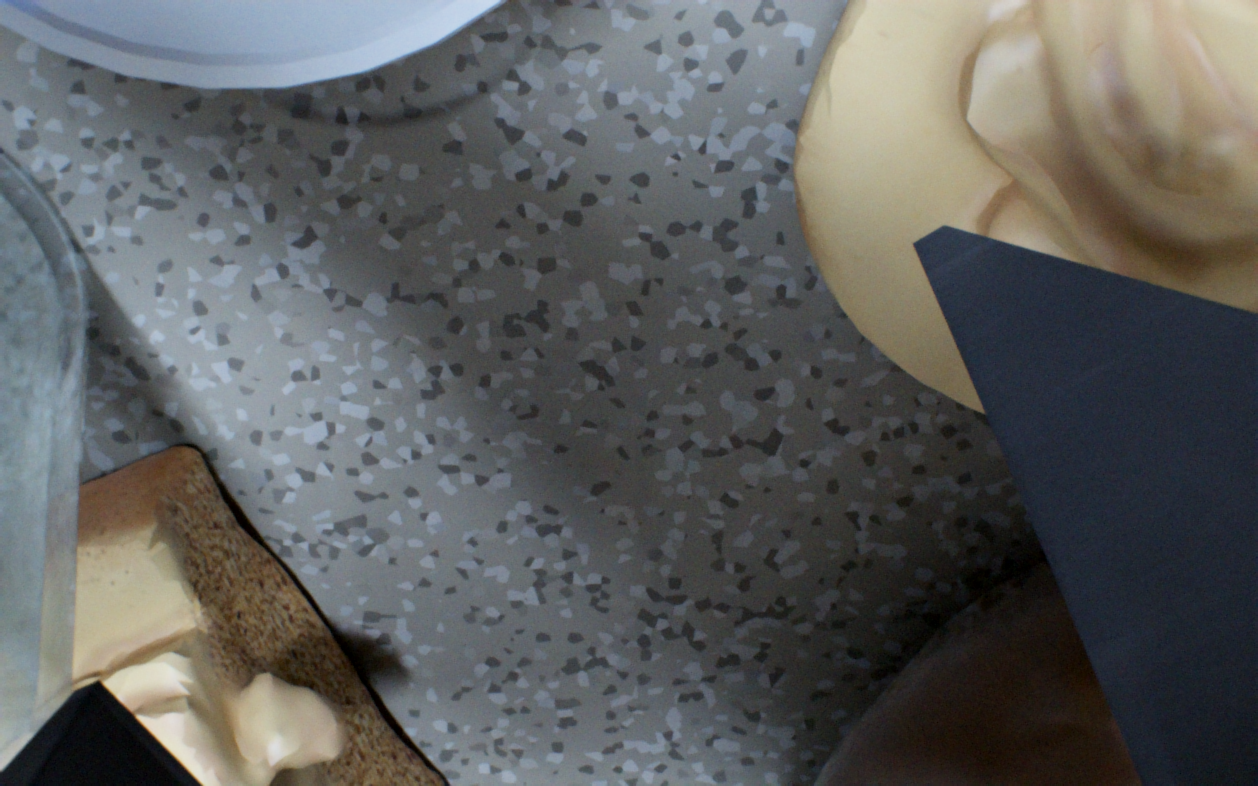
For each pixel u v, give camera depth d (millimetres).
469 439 356
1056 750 303
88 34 232
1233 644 59
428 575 372
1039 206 285
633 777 395
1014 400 79
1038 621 326
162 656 332
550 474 359
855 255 298
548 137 326
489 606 375
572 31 316
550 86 321
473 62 320
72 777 105
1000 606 345
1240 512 65
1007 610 338
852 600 370
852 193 292
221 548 352
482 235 335
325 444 358
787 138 324
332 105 324
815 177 294
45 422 358
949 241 96
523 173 329
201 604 343
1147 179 272
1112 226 278
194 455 355
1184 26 268
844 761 334
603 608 374
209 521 352
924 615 372
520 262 338
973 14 277
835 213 295
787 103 321
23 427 359
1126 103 271
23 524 356
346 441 357
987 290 89
